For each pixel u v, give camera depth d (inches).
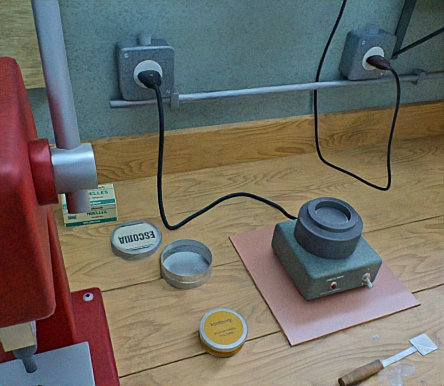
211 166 35.23
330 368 22.06
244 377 21.33
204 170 34.97
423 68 37.99
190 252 27.65
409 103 39.68
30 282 9.68
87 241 27.75
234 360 22.00
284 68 33.00
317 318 24.17
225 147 34.55
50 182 10.65
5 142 8.75
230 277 26.31
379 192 34.44
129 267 26.32
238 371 21.55
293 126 35.70
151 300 24.52
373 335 23.83
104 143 30.57
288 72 33.35
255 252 27.84
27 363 13.53
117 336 22.56
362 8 32.21
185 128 33.15
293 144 36.92
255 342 22.91
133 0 26.32
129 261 26.69
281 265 27.13
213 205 31.27
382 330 24.13
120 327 23.00
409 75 36.91
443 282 27.35
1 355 19.79
